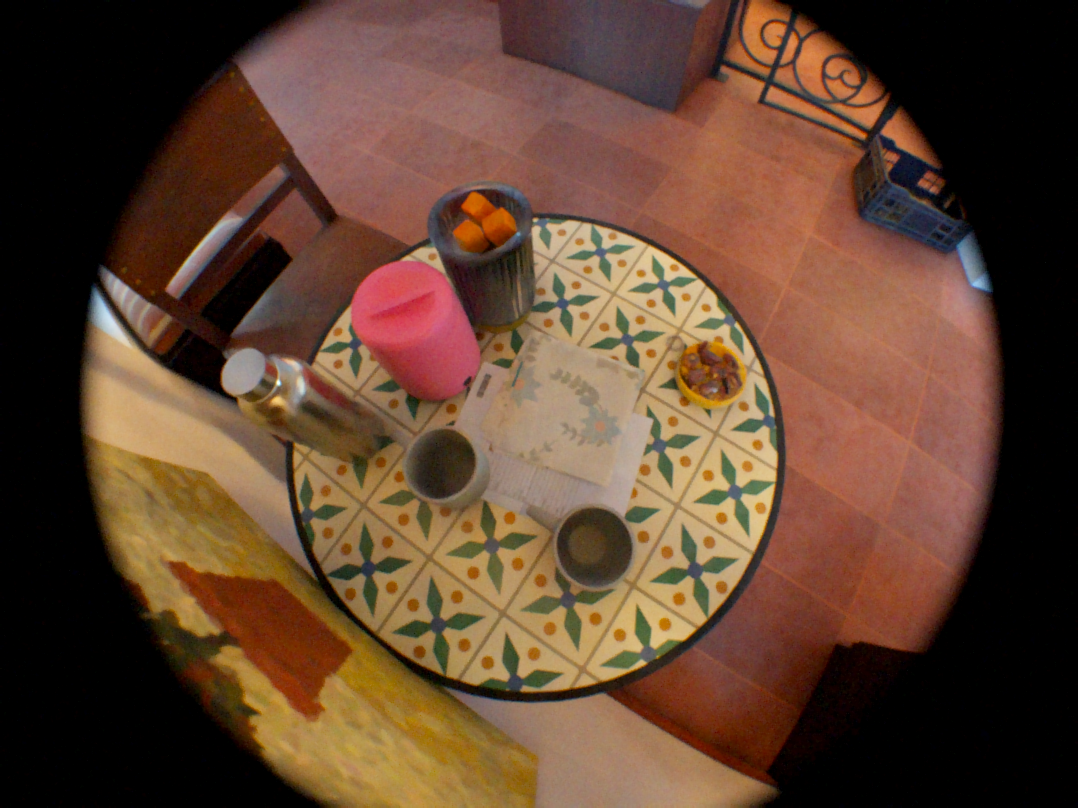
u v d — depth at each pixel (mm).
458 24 2087
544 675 416
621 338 547
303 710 257
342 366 545
